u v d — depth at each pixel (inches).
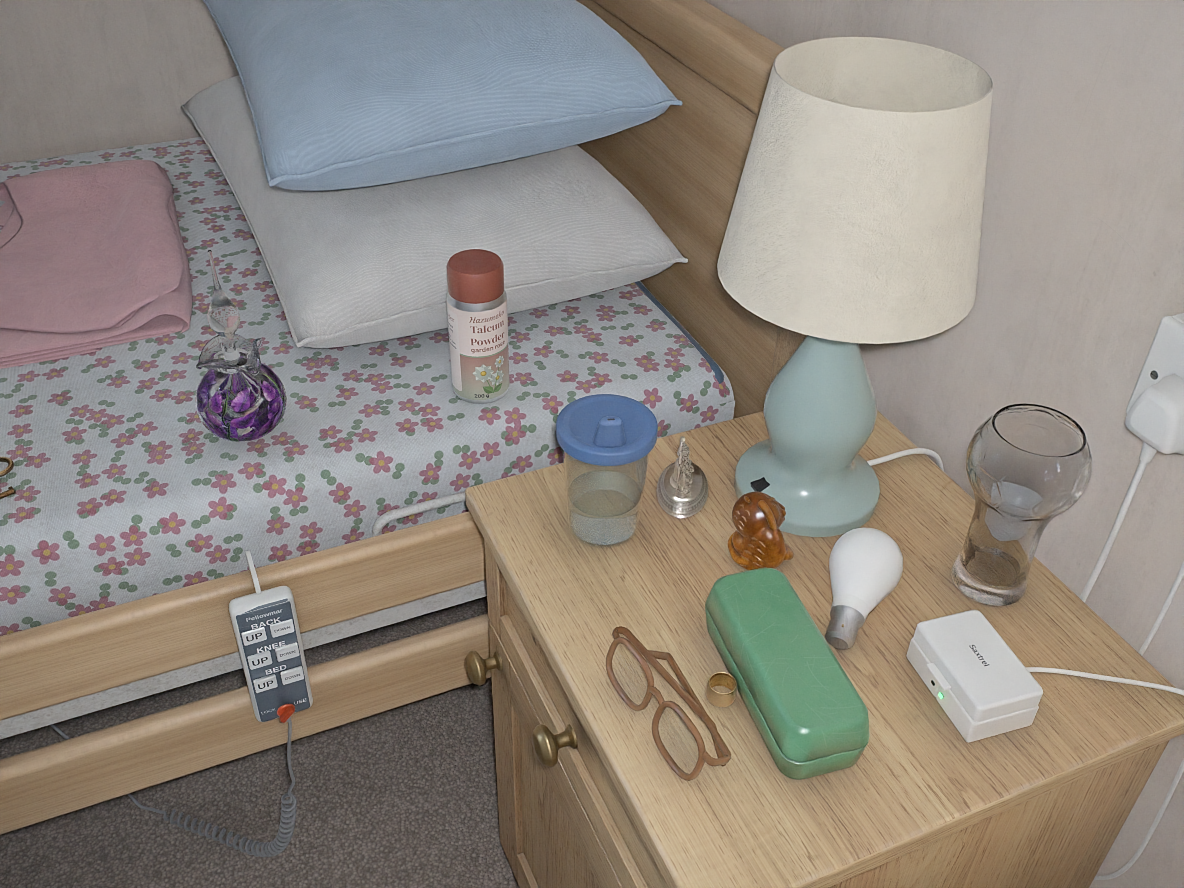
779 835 28.56
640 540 37.23
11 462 41.39
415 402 45.35
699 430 42.13
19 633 38.59
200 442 42.97
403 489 44.02
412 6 44.35
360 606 43.69
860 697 29.70
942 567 36.51
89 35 65.42
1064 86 33.38
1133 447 34.20
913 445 41.68
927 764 30.38
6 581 39.02
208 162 63.24
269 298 51.65
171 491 40.78
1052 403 36.94
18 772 41.46
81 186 57.96
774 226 30.88
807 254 30.45
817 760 29.20
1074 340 35.40
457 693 62.65
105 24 65.43
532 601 34.90
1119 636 34.28
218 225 57.04
